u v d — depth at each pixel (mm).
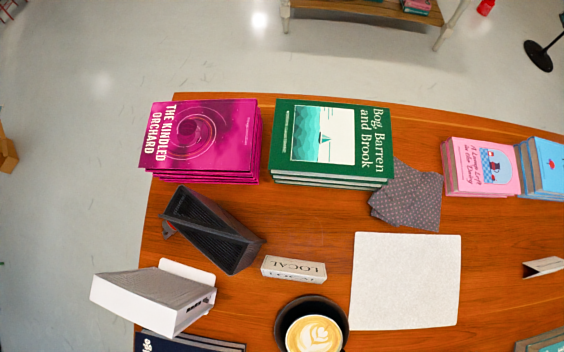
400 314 474
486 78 1526
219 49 1633
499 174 501
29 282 1198
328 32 1648
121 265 1241
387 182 482
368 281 499
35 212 1342
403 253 511
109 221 1315
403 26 1667
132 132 1475
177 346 417
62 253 1260
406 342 457
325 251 524
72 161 1439
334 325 419
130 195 1357
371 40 1621
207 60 1609
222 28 1696
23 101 1651
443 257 503
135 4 1882
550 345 343
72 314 1149
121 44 1725
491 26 1701
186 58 1626
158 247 535
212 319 488
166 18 1776
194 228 381
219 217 382
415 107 615
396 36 1634
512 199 534
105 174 1401
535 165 481
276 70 1559
